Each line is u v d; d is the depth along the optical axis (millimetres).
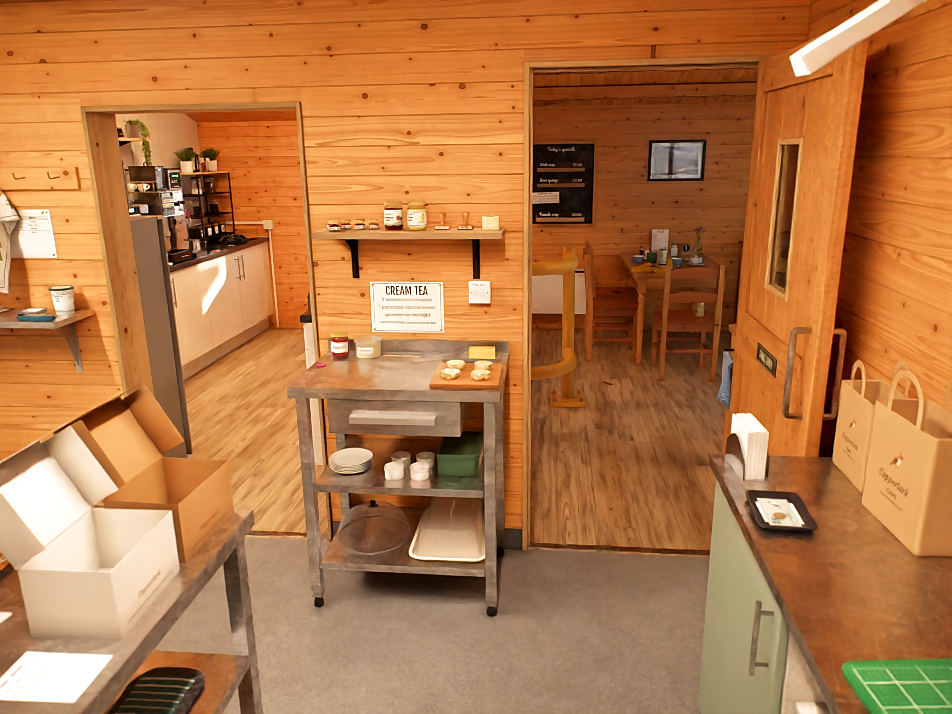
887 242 1890
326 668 2445
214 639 2599
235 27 2708
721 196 6555
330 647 2548
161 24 2734
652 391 5186
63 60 2809
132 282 3179
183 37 2738
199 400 5134
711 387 5254
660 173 6552
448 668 2436
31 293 3087
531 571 2991
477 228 2777
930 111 1683
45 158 2922
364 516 3052
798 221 2122
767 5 2499
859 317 2058
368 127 2753
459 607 2761
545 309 6909
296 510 3531
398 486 2607
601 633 2601
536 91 6061
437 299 2900
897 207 1838
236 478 3889
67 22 2769
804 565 1402
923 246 1706
